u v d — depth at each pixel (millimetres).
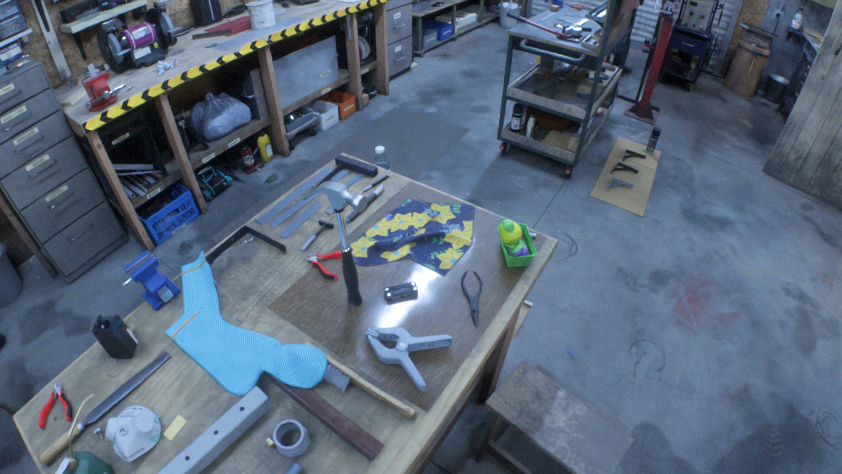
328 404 785
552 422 1048
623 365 1702
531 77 2681
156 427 727
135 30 1930
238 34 2298
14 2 1488
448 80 3745
